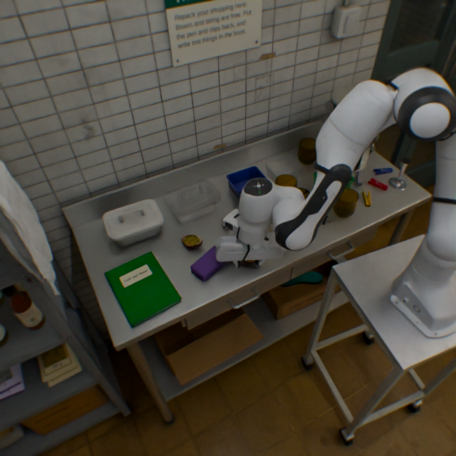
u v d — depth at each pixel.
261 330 1.739
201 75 1.190
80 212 1.266
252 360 1.875
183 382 1.368
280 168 1.501
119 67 1.048
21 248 0.771
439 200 0.868
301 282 1.886
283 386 1.791
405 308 1.137
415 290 1.085
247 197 0.938
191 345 1.478
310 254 1.224
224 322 1.757
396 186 1.428
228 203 1.372
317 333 1.569
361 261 1.264
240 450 1.614
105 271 1.174
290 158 1.543
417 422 1.686
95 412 1.619
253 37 1.185
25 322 1.085
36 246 0.800
